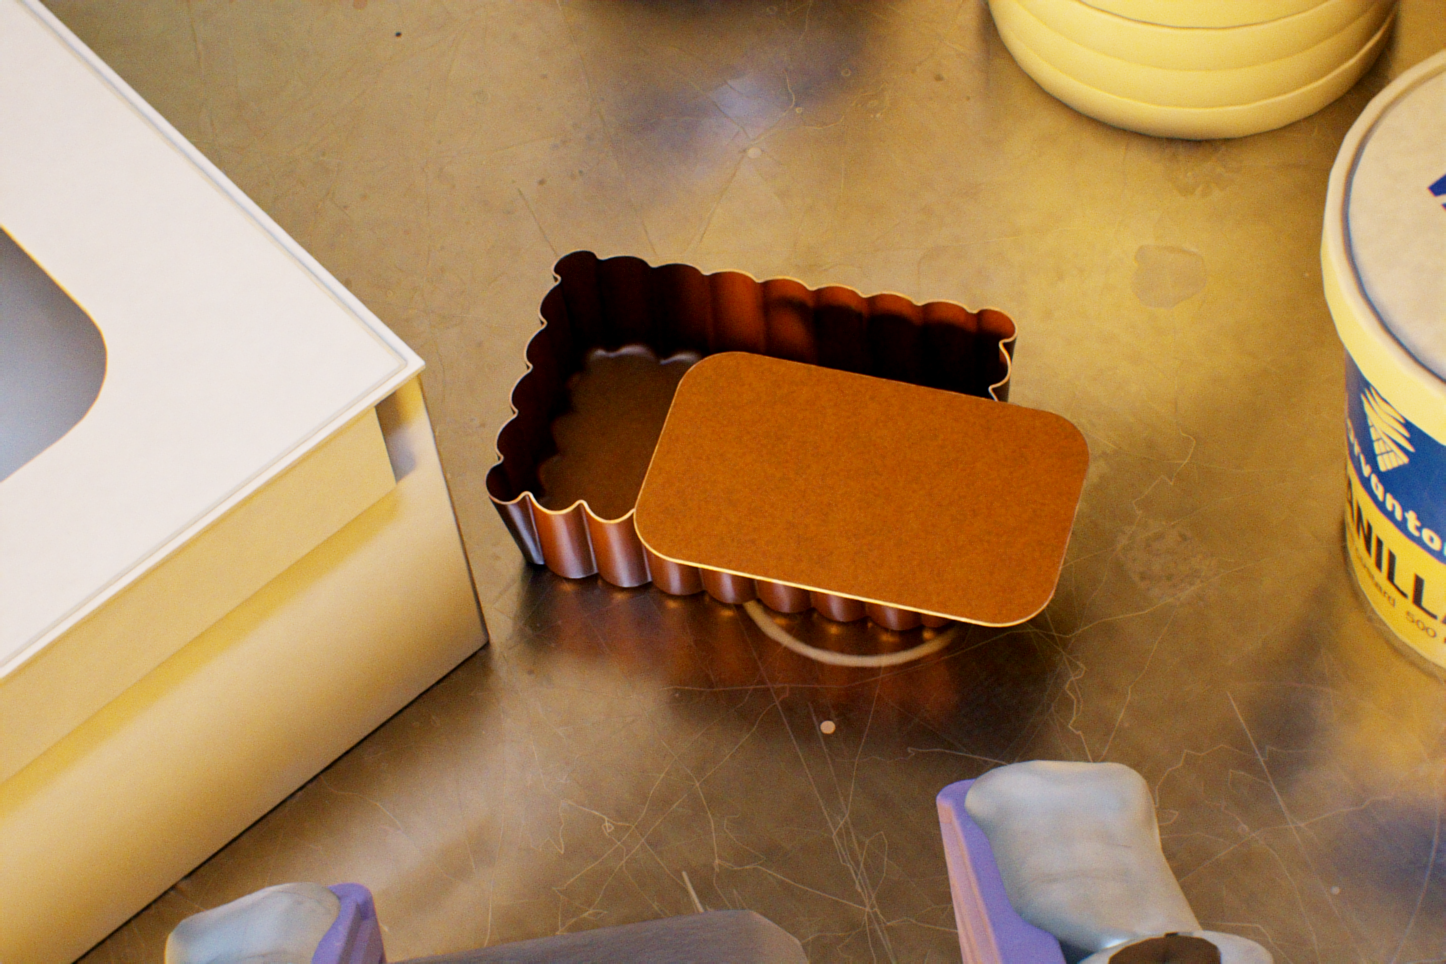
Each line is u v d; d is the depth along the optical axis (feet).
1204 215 2.484
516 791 2.273
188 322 2.081
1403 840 2.201
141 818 2.171
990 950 0.649
